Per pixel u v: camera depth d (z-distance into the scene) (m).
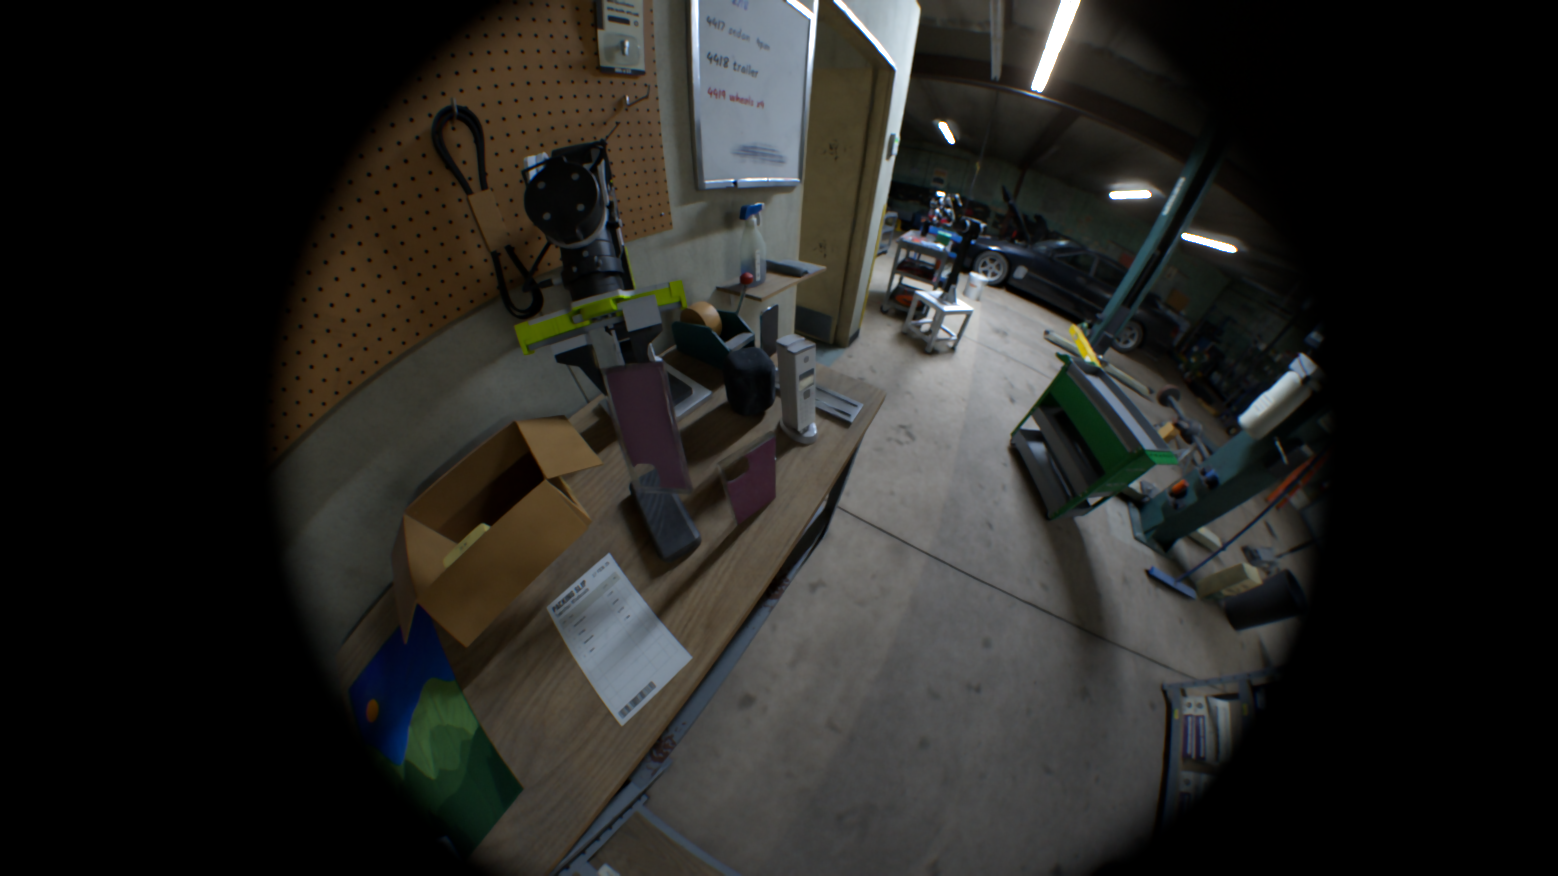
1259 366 2.641
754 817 0.582
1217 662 0.663
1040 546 1.340
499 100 0.160
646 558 0.400
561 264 0.397
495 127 0.181
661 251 0.621
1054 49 0.880
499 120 0.178
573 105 0.244
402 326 0.207
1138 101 1.056
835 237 1.799
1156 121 1.069
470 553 0.236
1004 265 4.174
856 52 0.960
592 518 0.430
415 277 0.198
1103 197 4.890
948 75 2.038
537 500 0.305
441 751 0.138
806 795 0.649
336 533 0.171
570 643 0.298
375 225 0.121
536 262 0.211
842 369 2.252
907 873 0.424
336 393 0.143
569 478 0.474
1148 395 2.686
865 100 1.068
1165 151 1.219
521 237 0.311
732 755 0.733
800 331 2.547
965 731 0.785
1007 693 0.867
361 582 0.210
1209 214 1.823
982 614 1.115
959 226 1.750
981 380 2.358
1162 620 0.949
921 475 1.634
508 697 0.226
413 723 0.142
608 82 0.255
